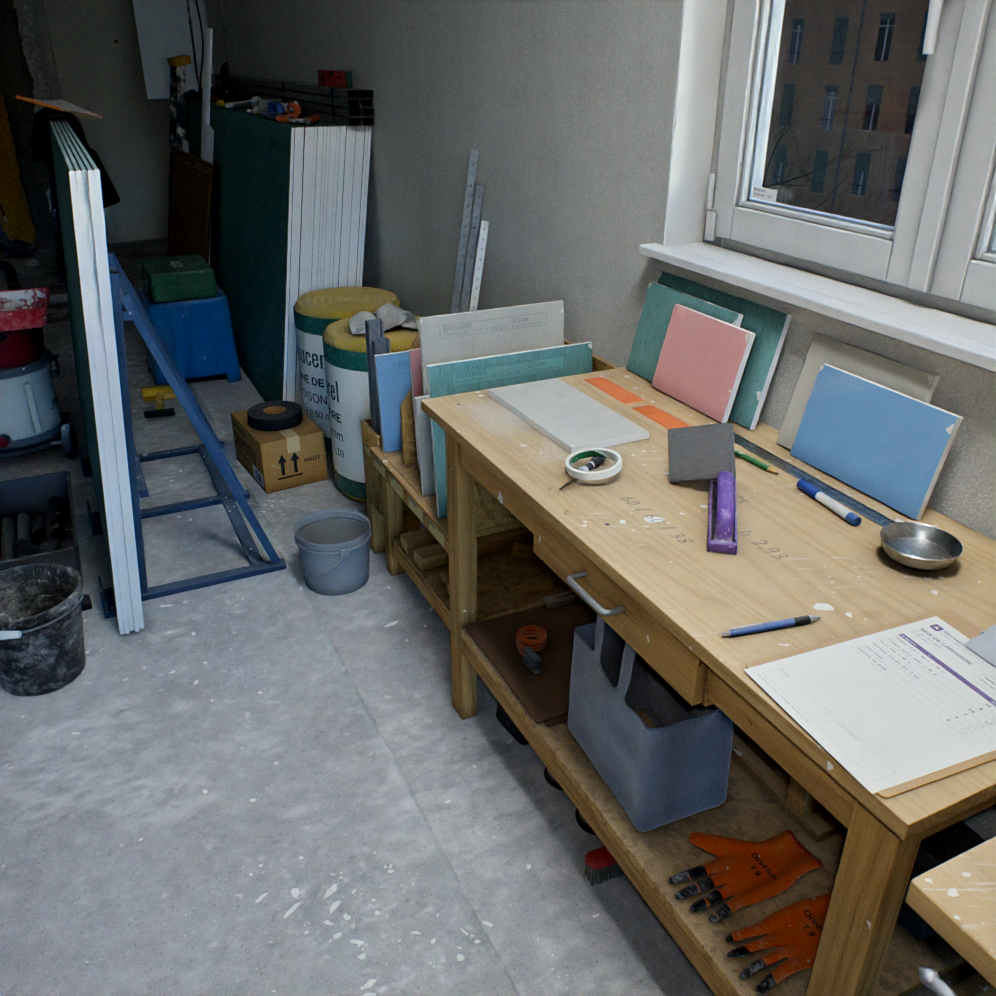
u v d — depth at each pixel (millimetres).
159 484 3309
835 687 1010
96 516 3039
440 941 1614
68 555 2596
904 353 1419
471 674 2101
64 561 2599
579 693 1633
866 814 940
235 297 4513
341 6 3505
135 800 1915
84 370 2598
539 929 1637
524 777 1981
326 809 1895
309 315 3276
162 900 1689
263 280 3927
